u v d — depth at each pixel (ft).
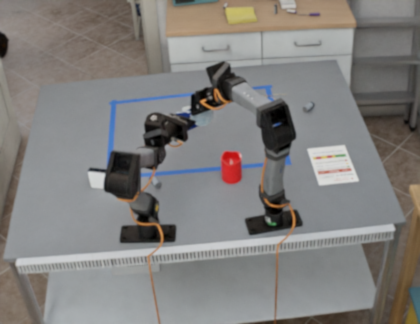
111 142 8.479
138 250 7.000
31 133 8.734
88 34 15.957
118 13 16.758
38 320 7.730
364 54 11.891
